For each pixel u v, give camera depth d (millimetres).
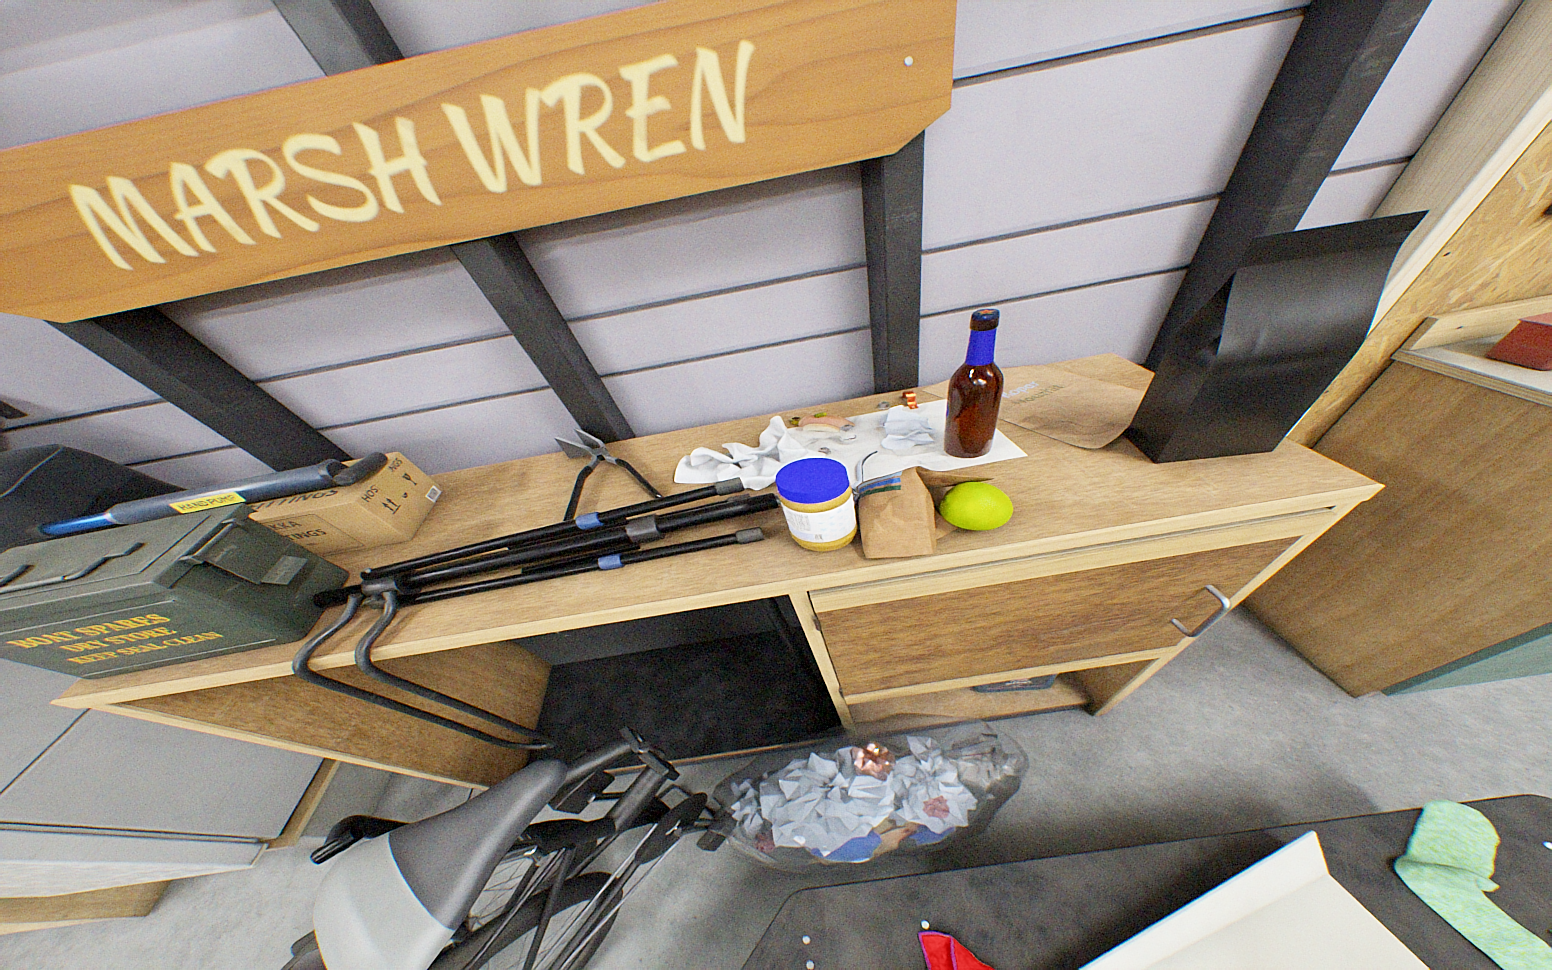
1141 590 637
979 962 696
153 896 1225
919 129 531
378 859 567
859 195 669
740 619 1416
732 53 468
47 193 498
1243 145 669
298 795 1150
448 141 498
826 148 536
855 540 561
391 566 575
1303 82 586
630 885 1089
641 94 484
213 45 499
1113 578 601
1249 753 1092
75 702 573
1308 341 449
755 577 541
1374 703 1128
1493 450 802
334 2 429
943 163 649
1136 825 1024
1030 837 1038
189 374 703
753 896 1036
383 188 523
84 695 569
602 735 1314
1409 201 719
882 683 827
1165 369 532
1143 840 1003
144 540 522
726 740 1247
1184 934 674
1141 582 618
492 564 590
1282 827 765
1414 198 713
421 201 536
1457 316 809
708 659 1450
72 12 473
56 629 500
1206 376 479
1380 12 508
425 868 553
